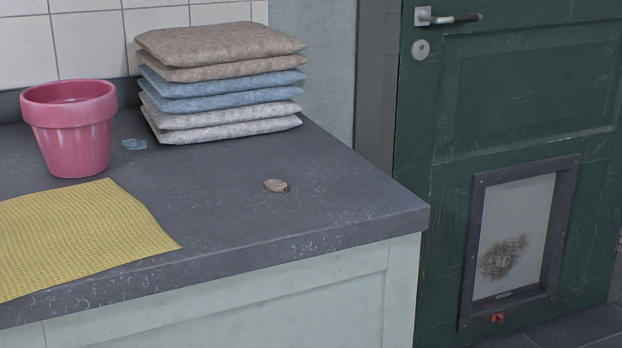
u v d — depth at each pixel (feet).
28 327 2.535
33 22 4.011
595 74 6.237
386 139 5.466
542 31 5.804
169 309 2.772
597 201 6.897
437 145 5.765
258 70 3.800
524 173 6.225
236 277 2.857
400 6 5.071
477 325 6.734
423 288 6.274
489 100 5.801
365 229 2.999
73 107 3.146
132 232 2.849
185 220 2.962
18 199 3.136
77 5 4.081
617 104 6.518
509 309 6.848
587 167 6.641
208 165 3.536
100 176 3.396
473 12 5.379
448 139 5.778
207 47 3.666
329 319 3.204
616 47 6.239
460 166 5.918
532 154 6.247
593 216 6.957
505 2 5.479
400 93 5.360
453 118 5.707
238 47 3.711
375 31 4.997
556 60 5.965
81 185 3.284
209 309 2.857
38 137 3.278
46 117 3.149
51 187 3.272
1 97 4.052
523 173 6.220
